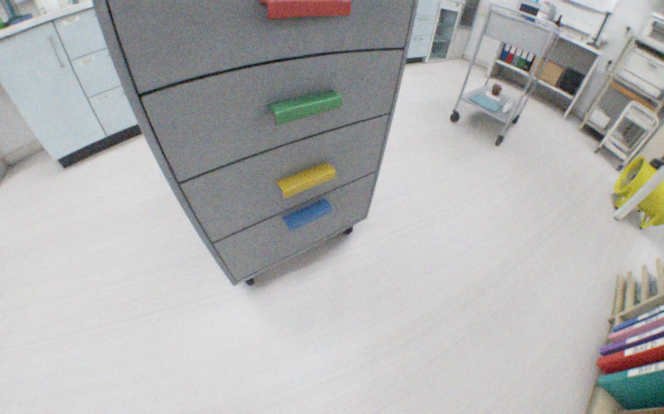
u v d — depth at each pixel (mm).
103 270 759
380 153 676
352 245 961
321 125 481
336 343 700
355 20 359
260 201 521
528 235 1038
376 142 626
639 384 369
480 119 1868
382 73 476
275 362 644
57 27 703
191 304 736
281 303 779
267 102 378
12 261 676
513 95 2513
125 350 584
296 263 890
